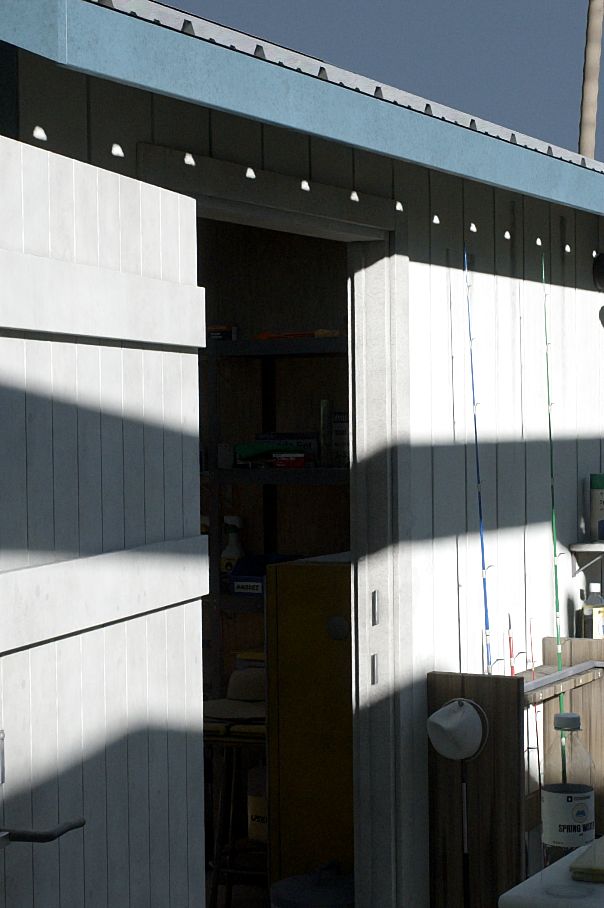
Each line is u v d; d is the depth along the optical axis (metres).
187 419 3.300
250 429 6.523
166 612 3.195
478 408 4.687
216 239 6.570
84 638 2.853
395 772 4.256
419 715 4.374
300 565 4.745
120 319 2.943
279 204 3.739
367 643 4.245
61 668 2.770
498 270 4.803
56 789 2.750
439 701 4.396
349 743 4.688
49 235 2.737
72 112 3.135
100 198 2.922
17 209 2.630
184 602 3.282
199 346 3.300
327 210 3.924
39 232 2.701
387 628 4.230
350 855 4.696
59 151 3.102
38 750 2.690
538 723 5.059
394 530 4.240
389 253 4.227
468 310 4.449
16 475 2.623
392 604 4.243
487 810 4.343
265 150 3.720
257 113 3.097
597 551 5.245
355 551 4.265
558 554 5.194
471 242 4.646
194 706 3.329
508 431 4.865
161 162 3.351
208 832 6.417
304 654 4.746
